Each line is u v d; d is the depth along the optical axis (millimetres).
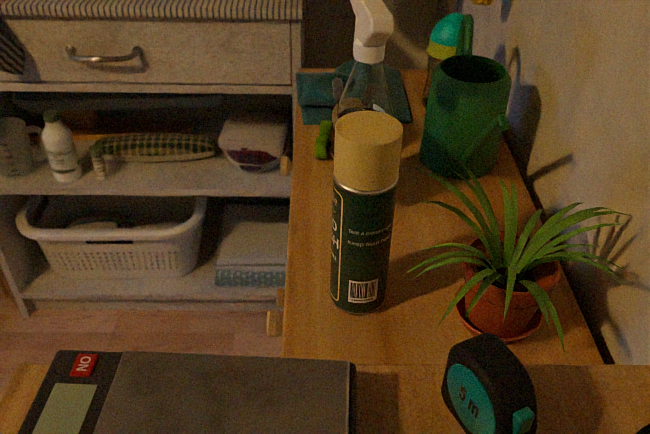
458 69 826
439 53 901
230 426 377
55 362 420
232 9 1127
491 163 822
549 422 423
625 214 574
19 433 379
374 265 588
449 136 786
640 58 570
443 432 416
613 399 439
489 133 667
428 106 803
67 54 1171
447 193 797
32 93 1517
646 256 558
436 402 434
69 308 1692
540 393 442
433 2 1522
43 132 1360
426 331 615
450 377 409
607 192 633
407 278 673
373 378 449
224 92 1252
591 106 671
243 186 1428
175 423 378
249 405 389
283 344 600
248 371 409
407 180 817
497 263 598
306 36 1573
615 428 421
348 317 628
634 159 580
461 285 644
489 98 748
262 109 1661
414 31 1568
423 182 815
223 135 1429
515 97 927
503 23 989
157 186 1422
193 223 1541
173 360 415
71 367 417
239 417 382
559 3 761
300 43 1189
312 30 1563
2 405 425
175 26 1164
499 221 754
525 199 790
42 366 451
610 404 436
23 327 1644
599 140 651
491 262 611
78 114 1565
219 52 1198
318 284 664
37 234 1499
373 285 605
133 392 395
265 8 1130
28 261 1660
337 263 598
